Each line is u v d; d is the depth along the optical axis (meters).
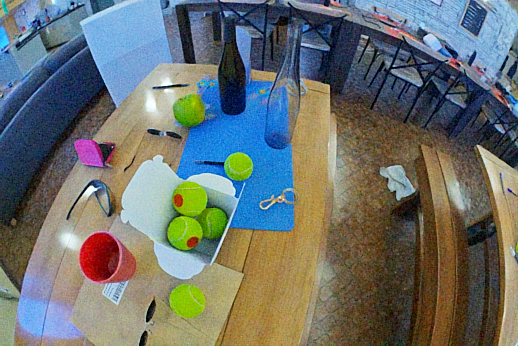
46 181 1.342
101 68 1.218
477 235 0.779
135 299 0.365
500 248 0.412
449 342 0.458
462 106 1.382
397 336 0.848
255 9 1.363
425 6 1.924
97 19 0.911
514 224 0.434
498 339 0.208
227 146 0.580
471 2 1.252
